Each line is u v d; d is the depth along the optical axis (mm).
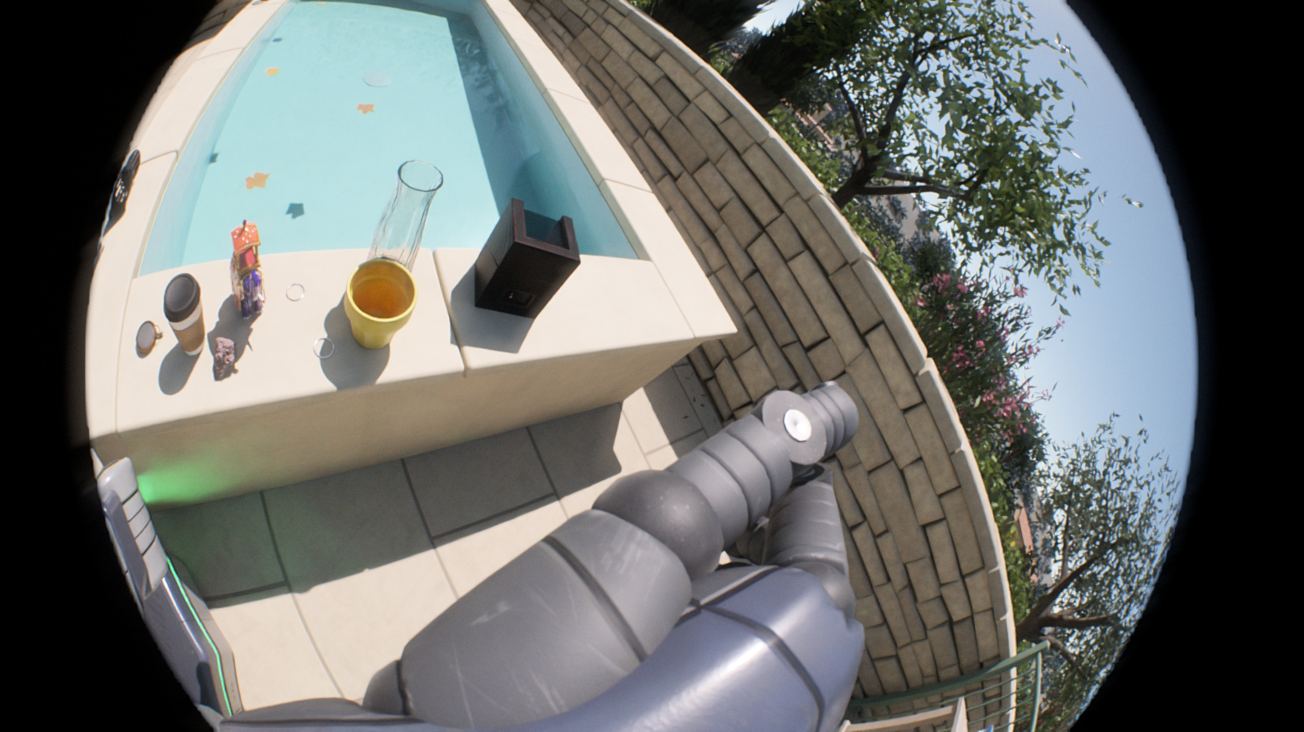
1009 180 1805
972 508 1123
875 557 1426
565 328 765
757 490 65
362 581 677
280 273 416
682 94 1816
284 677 398
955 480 1190
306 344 416
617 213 1180
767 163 1545
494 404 880
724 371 1833
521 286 637
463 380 685
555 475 1189
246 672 320
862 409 1439
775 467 68
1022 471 29309
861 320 1403
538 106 1378
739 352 1780
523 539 1015
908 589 1325
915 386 1291
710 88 1631
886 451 1390
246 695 274
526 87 1422
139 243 185
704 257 1867
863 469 1452
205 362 287
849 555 1504
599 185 1226
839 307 1458
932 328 2373
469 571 870
